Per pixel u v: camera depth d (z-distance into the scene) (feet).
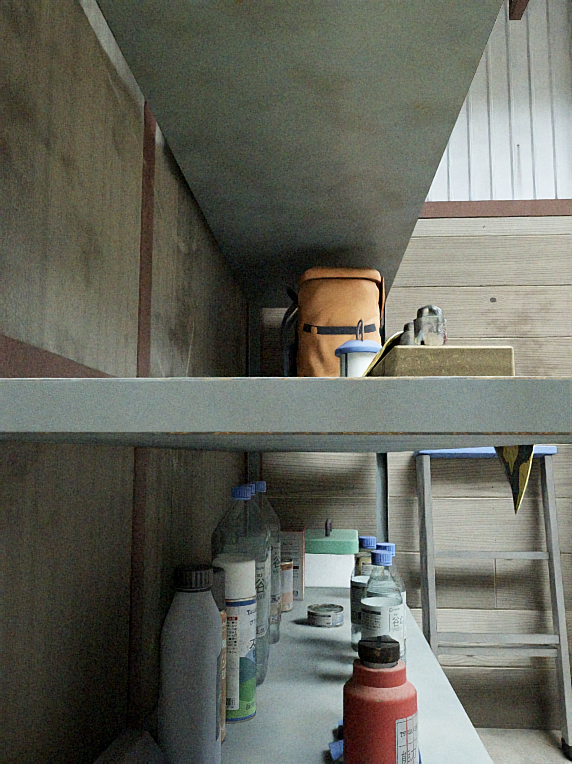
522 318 7.288
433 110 3.077
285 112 3.098
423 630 6.611
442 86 2.877
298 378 1.178
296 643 4.121
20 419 1.198
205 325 4.954
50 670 2.142
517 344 7.258
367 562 5.317
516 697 6.821
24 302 1.968
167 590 3.730
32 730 2.009
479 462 7.136
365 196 4.099
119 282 2.880
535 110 7.885
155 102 3.014
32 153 2.026
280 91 2.920
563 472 7.071
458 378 1.161
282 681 3.426
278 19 2.438
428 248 7.443
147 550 3.315
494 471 7.116
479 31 2.504
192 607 2.352
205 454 4.931
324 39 2.554
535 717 6.788
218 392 1.182
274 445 2.326
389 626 3.300
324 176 3.807
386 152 3.504
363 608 3.375
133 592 3.037
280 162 3.627
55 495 2.188
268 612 3.772
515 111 7.899
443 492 7.122
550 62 7.915
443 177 7.857
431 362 1.417
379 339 4.967
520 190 7.782
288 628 4.479
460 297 7.357
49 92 2.154
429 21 2.447
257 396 1.177
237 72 2.776
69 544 2.305
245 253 5.260
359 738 1.838
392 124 3.208
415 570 7.042
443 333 1.522
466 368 1.414
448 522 7.081
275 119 3.163
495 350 1.419
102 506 2.648
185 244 4.253
